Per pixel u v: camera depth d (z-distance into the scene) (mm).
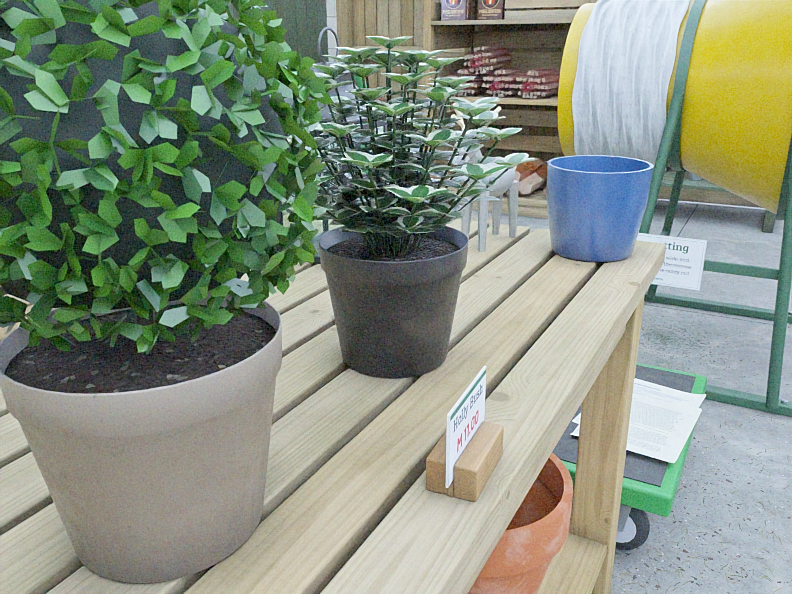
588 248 1040
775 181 1977
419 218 642
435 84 666
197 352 449
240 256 361
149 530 427
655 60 2060
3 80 330
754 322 2685
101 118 331
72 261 330
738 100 1935
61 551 480
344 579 451
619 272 1008
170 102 343
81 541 444
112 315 516
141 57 320
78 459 401
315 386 703
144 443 396
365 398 671
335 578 452
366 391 684
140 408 384
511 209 1161
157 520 425
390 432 614
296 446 595
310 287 961
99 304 358
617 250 1042
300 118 409
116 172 333
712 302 2798
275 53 372
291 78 399
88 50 312
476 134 693
